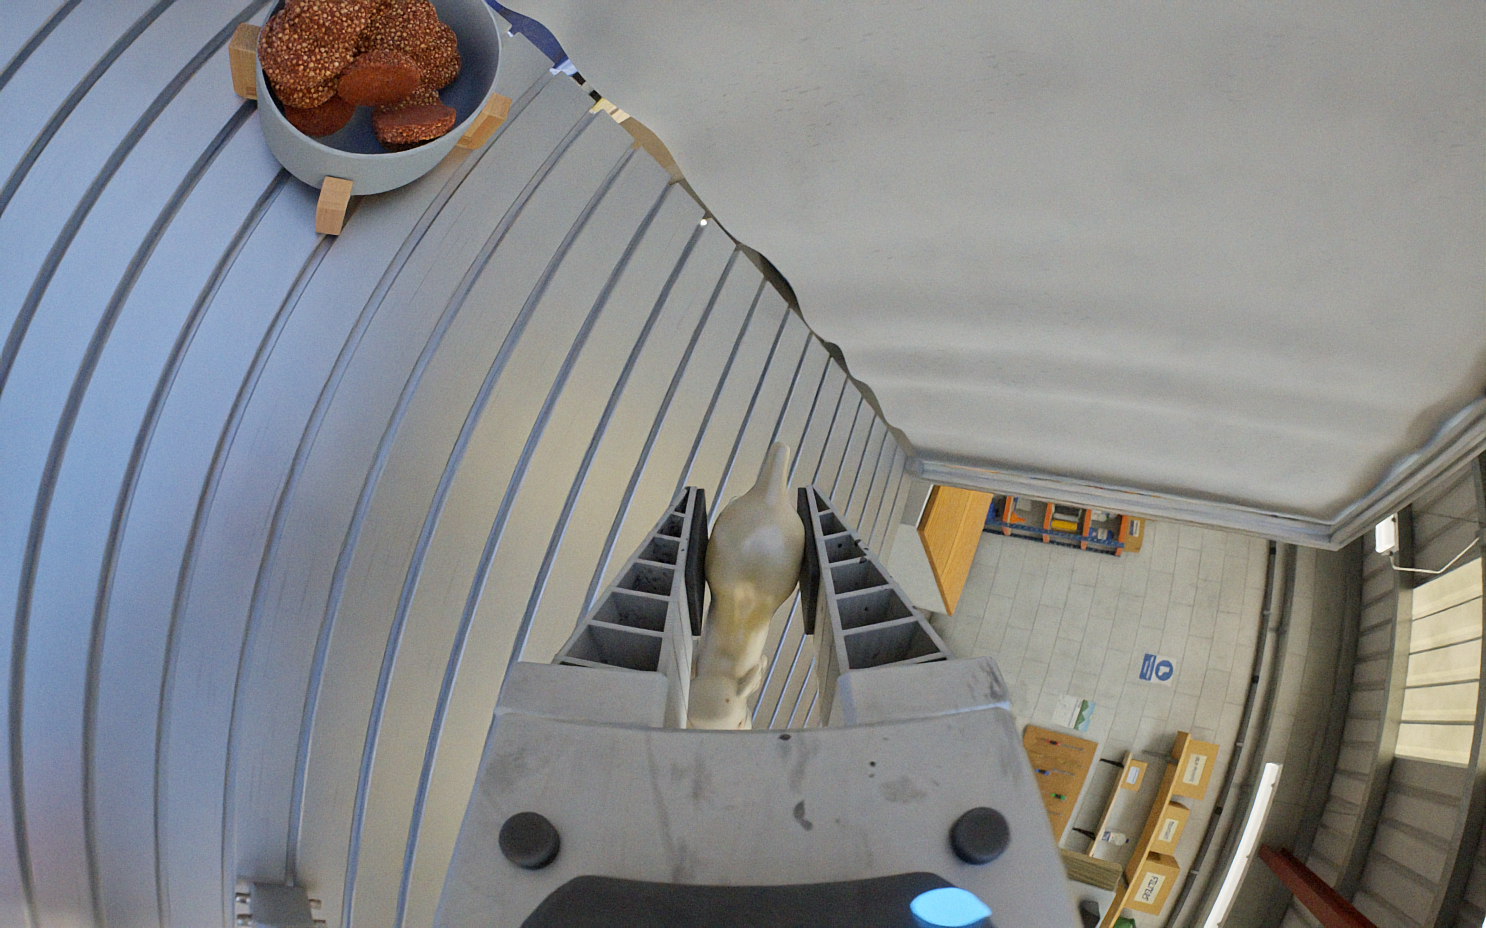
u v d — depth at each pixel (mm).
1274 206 189
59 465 105
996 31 207
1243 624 2425
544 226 353
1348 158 121
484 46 220
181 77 110
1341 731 1522
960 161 317
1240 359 330
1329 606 1967
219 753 180
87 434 116
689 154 424
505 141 307
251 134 161
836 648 79
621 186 399
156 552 158
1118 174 254
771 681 687
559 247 369
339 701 261
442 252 294
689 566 102
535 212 344
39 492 91
